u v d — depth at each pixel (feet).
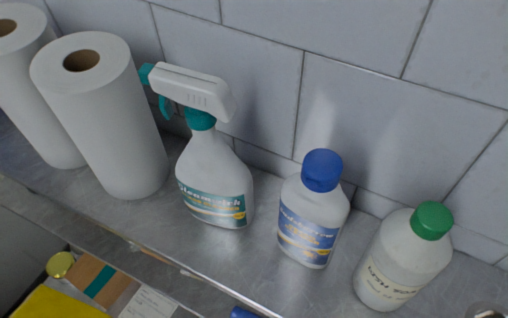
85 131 1.501
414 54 1.141
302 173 1.222
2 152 2.147
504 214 1.462
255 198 1.939
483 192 1.427
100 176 1.807
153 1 1.498
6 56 1.477
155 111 2.144
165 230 1.844
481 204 1.479
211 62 1.604
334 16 1.173
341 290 1.660
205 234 1.828
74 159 2.016
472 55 1.064
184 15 1.475
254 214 1.885
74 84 1.363
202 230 1.840
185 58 1.666
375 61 1.223
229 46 1.483
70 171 2.062
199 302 2.661
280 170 1.982
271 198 1.937
